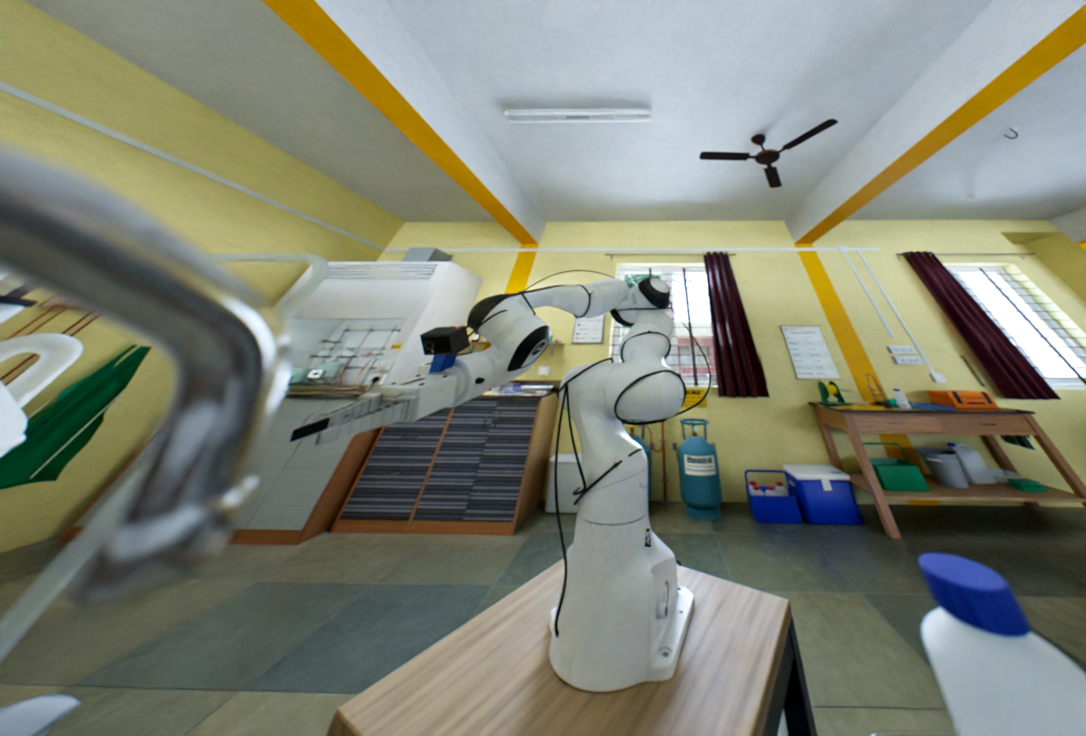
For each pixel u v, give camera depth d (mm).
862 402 2623
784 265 3873
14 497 1721
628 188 3621
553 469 2322
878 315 3386
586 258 4002
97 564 67
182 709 932
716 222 4414
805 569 1583
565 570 393
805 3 1754
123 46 2016
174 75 2218
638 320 788
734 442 2611
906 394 2842
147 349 2158
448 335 470
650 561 411
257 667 1061
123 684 1003
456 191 3705
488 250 4106
